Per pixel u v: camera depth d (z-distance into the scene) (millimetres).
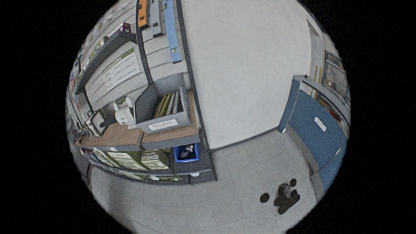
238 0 283
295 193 382
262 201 523
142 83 531
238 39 512
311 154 528
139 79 508
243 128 1064
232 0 288
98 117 337
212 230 332
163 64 512
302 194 298
